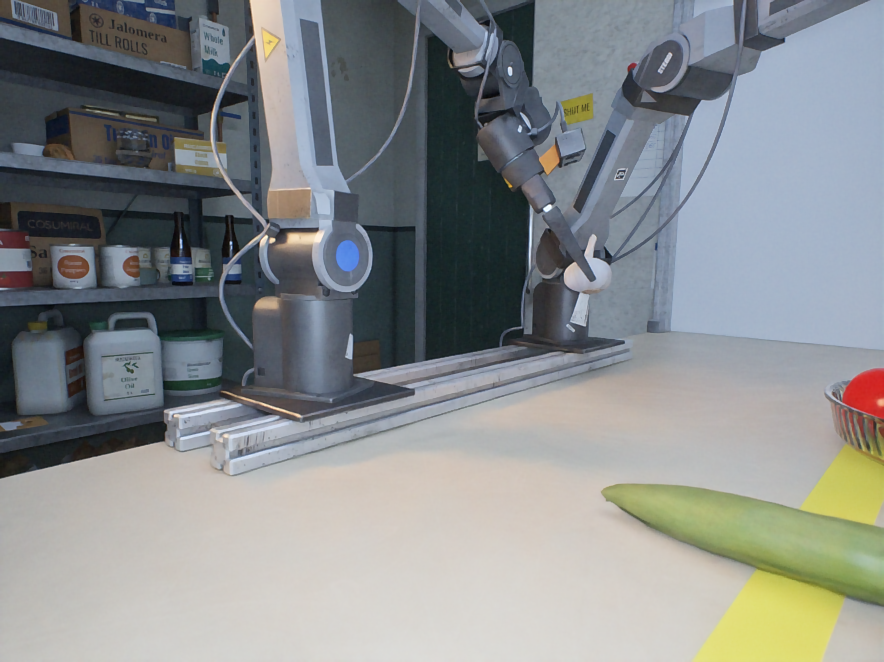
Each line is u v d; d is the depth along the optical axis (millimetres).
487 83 703
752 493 411
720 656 244
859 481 437
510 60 697
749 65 636
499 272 2553
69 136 1700
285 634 254
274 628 258
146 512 371
